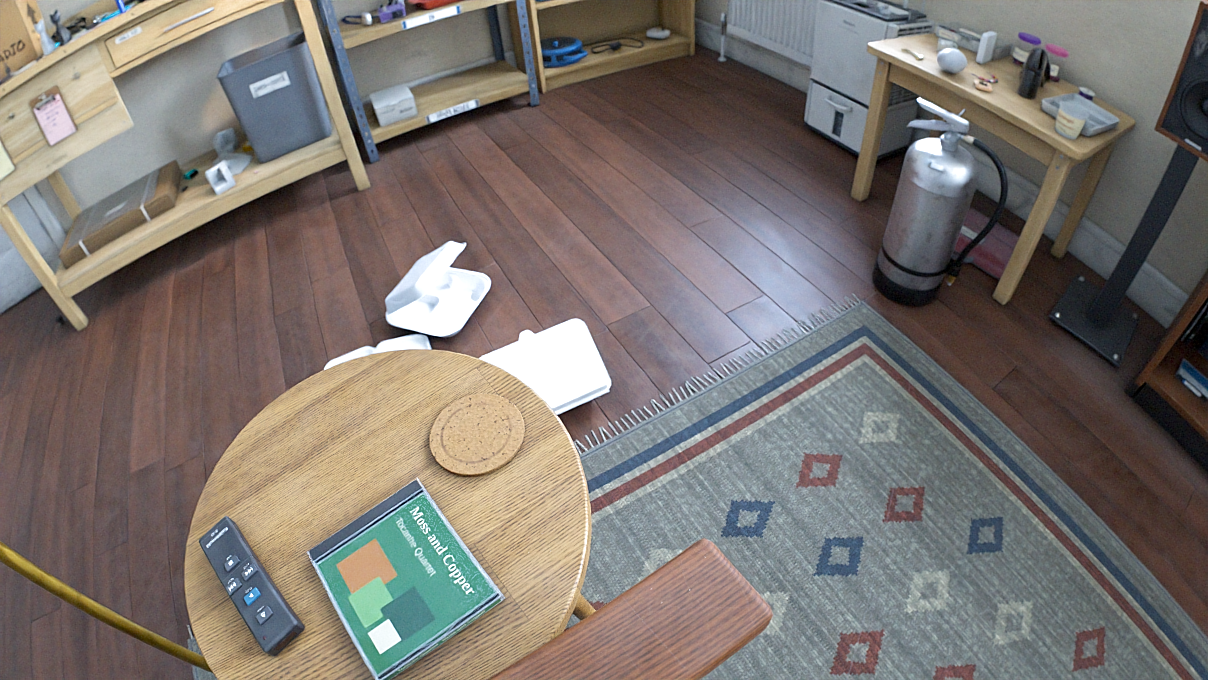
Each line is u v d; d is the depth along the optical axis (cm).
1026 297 135.6
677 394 121.0
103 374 135.1
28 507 102.1
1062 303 130.3
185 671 80.0
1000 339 126.0
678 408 118.3
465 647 40.1
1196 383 94.8
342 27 180.7
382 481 50.7
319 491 50.0
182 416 123.0
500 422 54.2
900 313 133.8
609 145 196.0
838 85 175.3
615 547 98.5
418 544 45.4
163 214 157.7
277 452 53.1
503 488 49.9
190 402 126.1
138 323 150.0
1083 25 112.2
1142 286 128.0
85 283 144.3
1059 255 145.2
